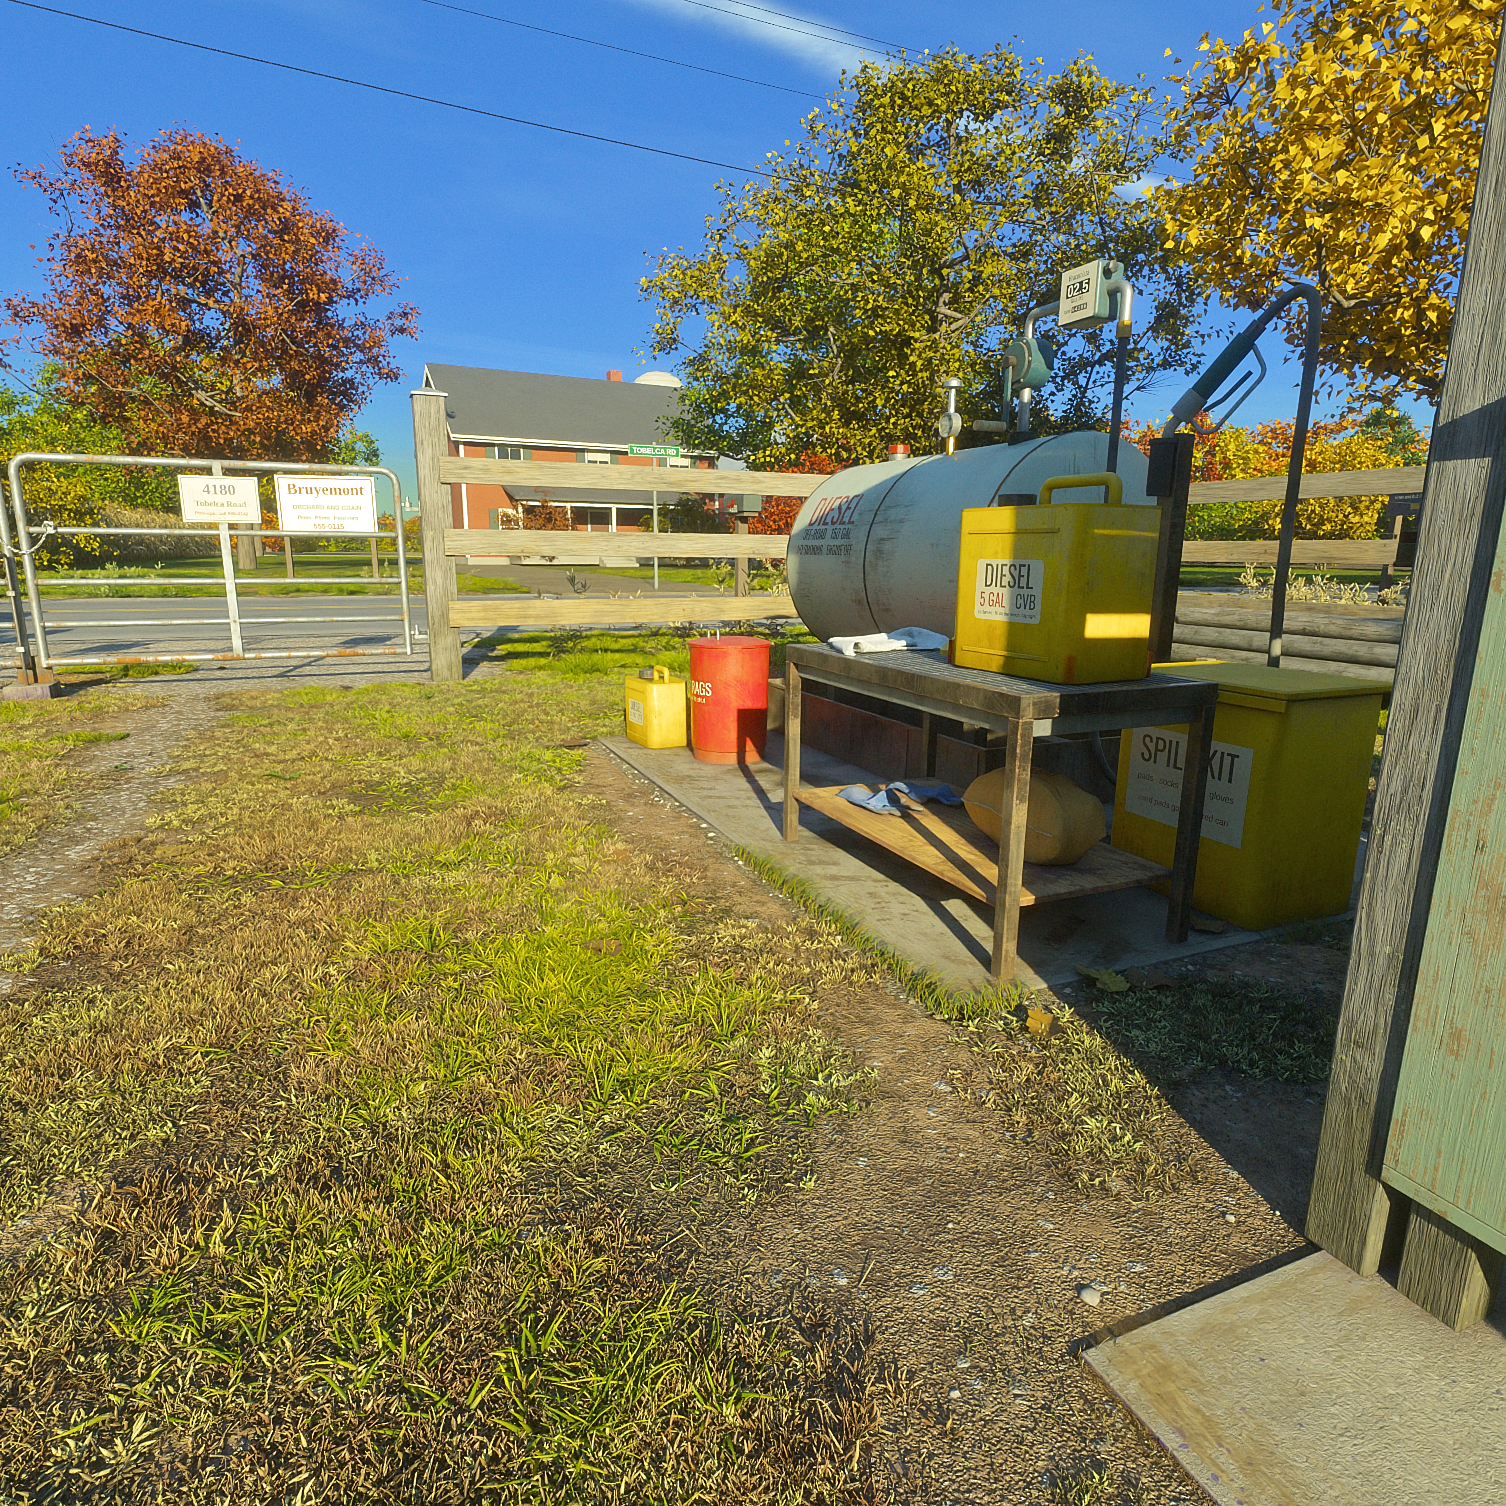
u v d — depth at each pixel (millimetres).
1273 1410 800
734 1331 874
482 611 5124
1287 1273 953
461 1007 1463
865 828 2017
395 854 2205
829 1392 813
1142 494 2698
